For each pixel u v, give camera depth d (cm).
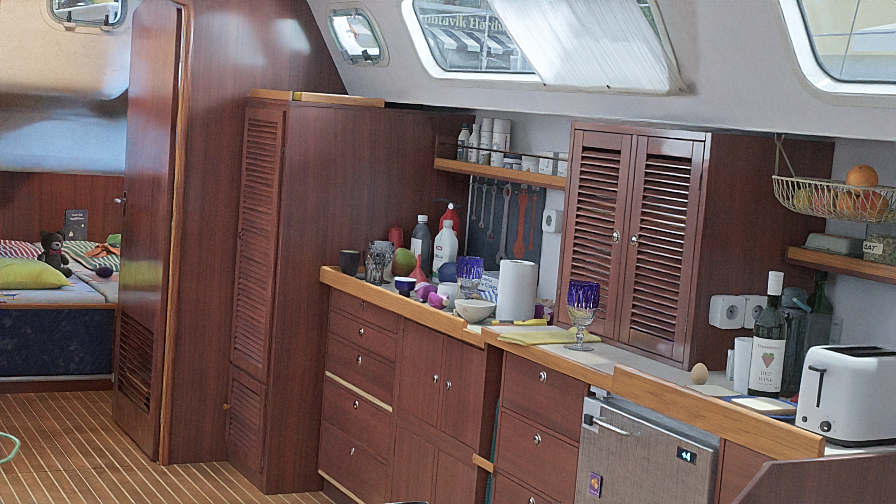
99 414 592.7
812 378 266.5
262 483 495.1
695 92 331.2
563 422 336.8
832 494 252.6
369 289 450.6
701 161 324.4
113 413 581.2
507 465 361.4
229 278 524.1
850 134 289.7
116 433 563.0
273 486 493.8
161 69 521.8
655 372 324.2
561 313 379.7
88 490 482.0
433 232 511.1
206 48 507.2
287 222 482.2
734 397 292.5
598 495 319.0
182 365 519.9
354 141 490.3
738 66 311.2
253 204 508.2
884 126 279.3
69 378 626.6
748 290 333.3
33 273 630.6
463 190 514.8
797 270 340.1
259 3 514.7
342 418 478.8
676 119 344.6
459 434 398.9
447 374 406.6
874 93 276.5
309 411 496.6
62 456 522.6
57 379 624.1
